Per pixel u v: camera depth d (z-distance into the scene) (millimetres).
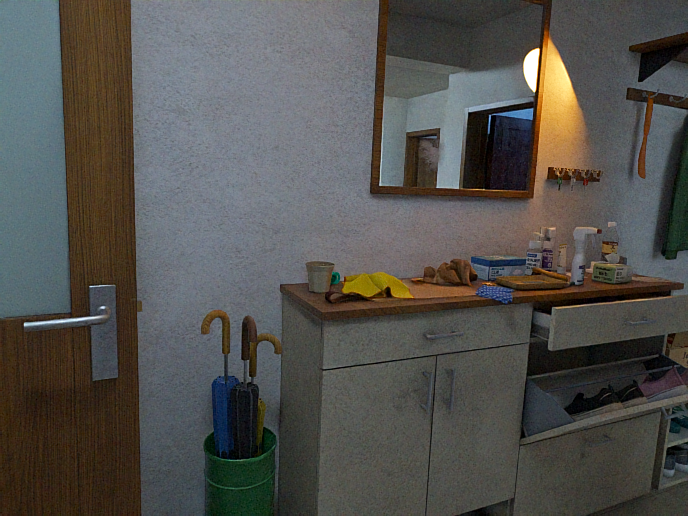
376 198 1729
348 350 1353
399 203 1771
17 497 900
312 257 1660
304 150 1593
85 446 943
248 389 1385
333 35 1577
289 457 1598
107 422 956
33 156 848
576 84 2041
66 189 879
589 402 1575
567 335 1580
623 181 2247
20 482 899
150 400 1506
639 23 2141
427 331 1456
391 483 1484
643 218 2344
